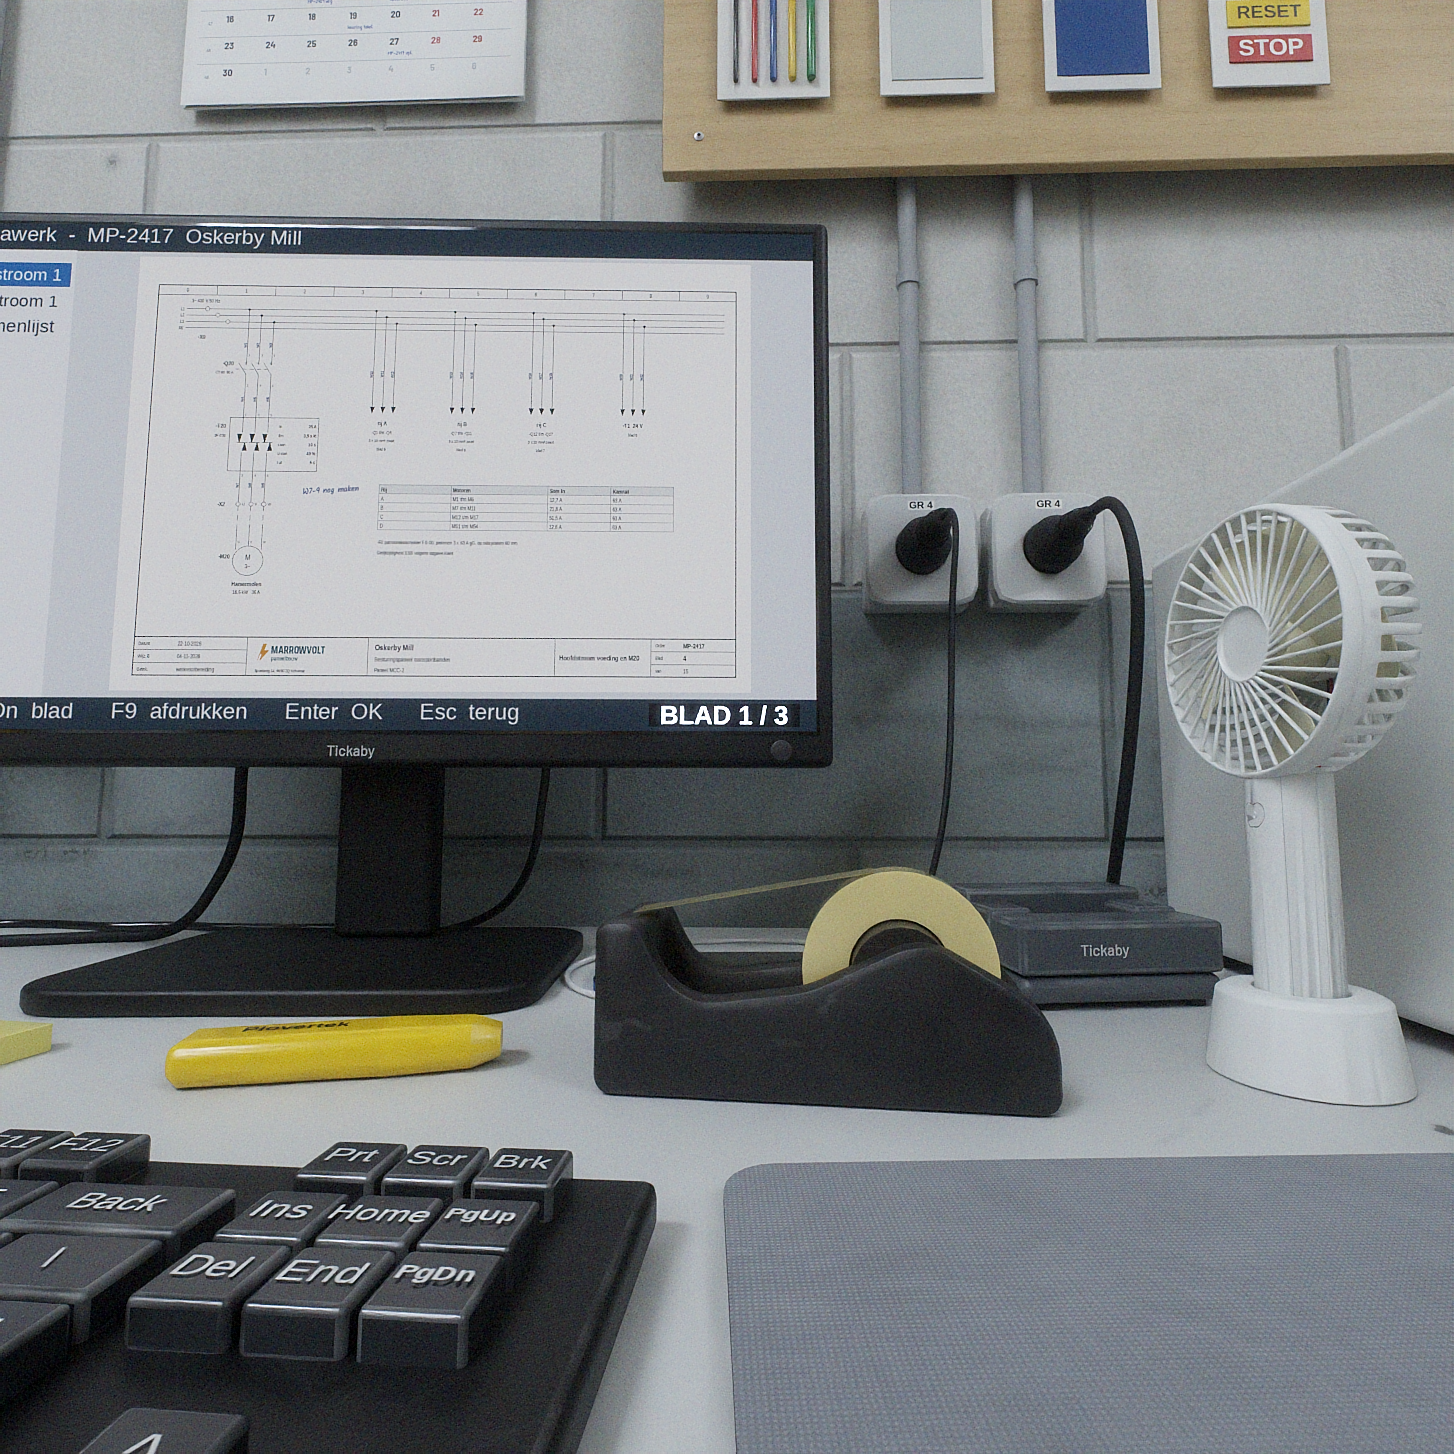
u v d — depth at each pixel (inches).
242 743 18.20
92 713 18.15
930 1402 5.12
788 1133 9.59
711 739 18.41
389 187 28.10
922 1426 4.93
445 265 19.27
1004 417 26.65
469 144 28.16
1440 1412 5.05
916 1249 6.85
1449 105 25.67
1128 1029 13.87
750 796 25.73
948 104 26.21
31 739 18.11
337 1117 10.05
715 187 27.72
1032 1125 9.83
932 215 27.38
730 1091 10.50
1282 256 26.86
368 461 18.80
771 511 18.89
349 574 18.54
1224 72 25.68
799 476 18.98
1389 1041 10.67
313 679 18.30
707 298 19.33
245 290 19.12
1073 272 27.03
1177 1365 5.46
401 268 19.25
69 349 18.92
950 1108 10.15
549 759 18.31
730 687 18.47
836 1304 6.11
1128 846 25.22
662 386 19.10
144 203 28.34
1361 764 13.95
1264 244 26.91
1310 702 12.48
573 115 28.13
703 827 25.69
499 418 18.95
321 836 26.05
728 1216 7.38
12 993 16.29
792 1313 6.00
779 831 25.60
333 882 25.90
